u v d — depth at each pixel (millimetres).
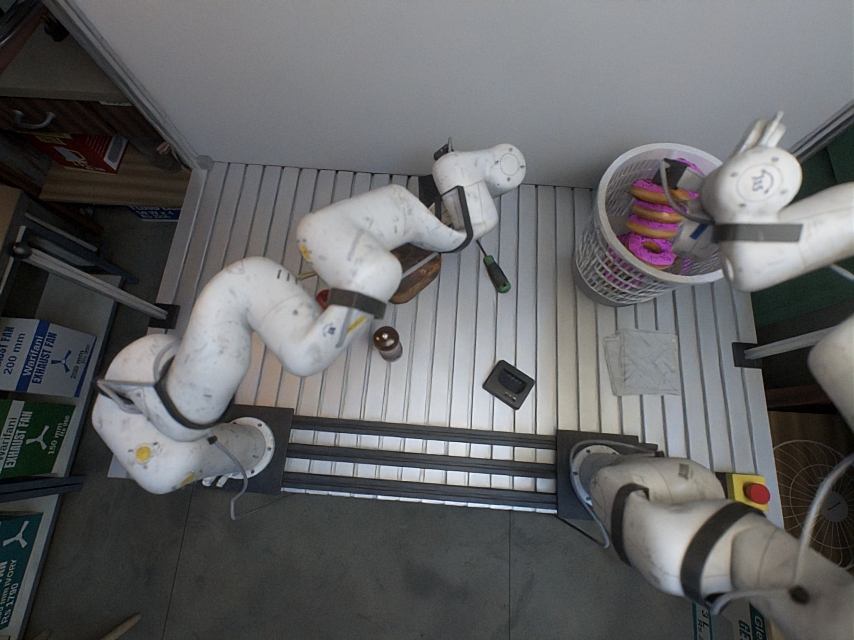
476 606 1412
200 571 1434
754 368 934
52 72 967
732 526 437
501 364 902
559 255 1011
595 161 963
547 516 1493
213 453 625
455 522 1484
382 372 927
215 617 1396
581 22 651
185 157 1028
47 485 1363
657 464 573
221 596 1413
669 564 429
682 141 880
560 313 970
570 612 1410
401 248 907
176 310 951
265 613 1401
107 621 1390
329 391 914
